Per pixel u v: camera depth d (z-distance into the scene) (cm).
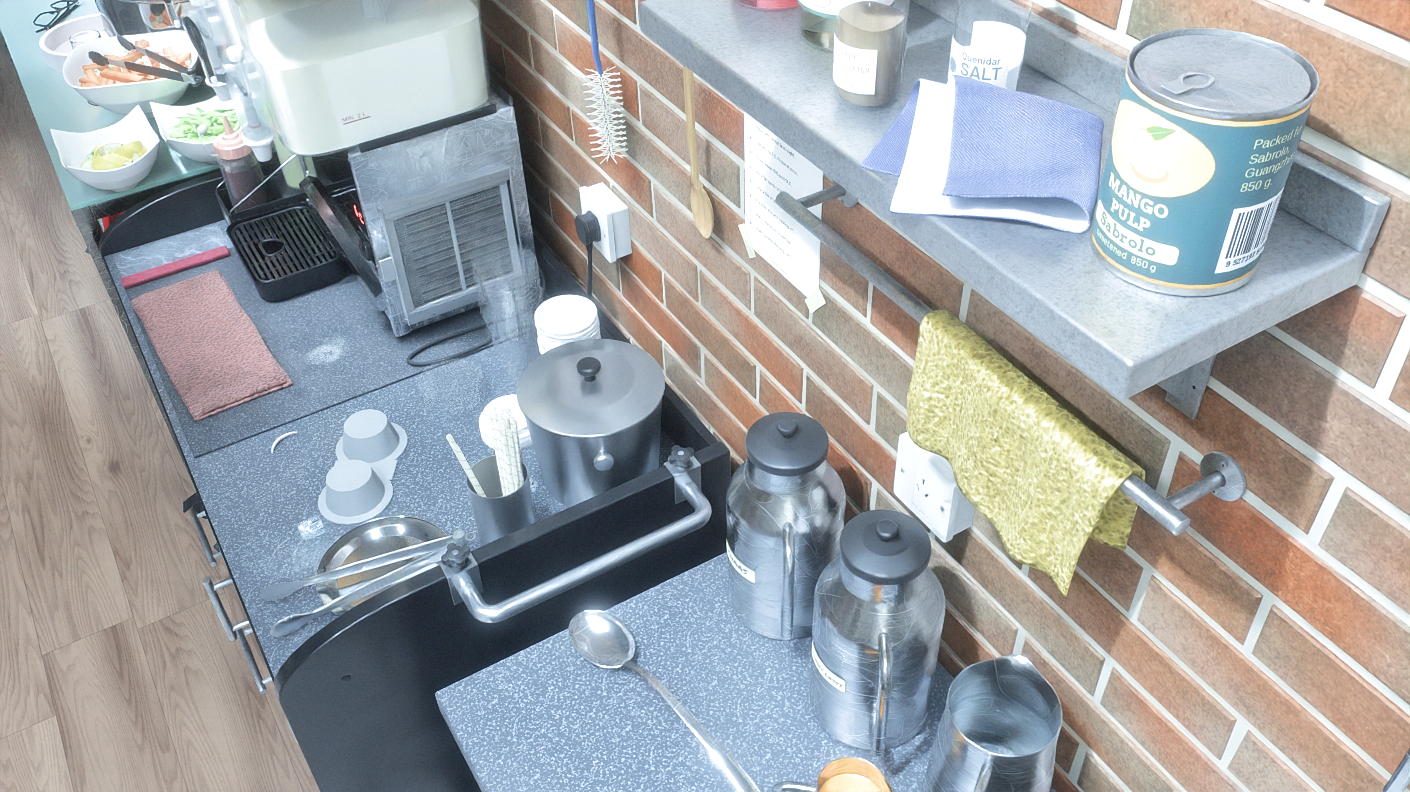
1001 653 129.8
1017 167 79.5
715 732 132.2
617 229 176.4
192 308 202.4
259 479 174.2
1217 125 63.1
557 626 166.3
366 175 175.2
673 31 98.3
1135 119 66.2
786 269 139.7
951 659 140.3
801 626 139.3
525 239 196.8
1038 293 70.9
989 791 111.6
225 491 172.6
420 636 152.8
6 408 303.6
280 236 211.4
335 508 167.6
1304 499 85.4
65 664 245.0
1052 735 115.4
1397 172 70.7
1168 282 69.9
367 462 175.3
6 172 388.4
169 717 235.1
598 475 161.4
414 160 178.1
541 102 190.5
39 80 249.6
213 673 242.5
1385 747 87.4
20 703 238.4
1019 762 108.5
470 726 133.6
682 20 99.1
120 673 243.1
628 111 162.5
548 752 130.9
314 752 154.7
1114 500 95.8
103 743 231.2
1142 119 65.7
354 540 163.8
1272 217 68.8
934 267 114.2
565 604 164.5
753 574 134.4
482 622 157.5
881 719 118.1
